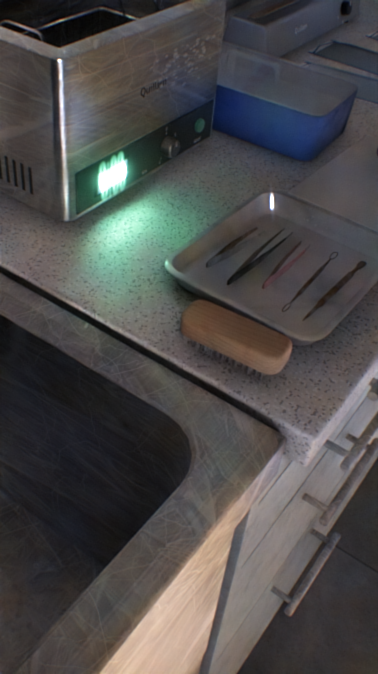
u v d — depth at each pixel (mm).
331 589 1421
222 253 679
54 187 677
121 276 663
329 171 846
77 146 654
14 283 641
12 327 615
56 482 714
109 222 729
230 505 482
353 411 917
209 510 476
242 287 662
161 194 778
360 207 789
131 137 720
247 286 663
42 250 684
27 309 618
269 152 872
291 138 846
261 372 557
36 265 666
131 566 443
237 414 543
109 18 840
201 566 487
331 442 808
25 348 620
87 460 653
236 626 925
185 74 749
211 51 771
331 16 1191
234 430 533
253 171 833
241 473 501
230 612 830
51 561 745
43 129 642
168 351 591
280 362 550
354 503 1581
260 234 721
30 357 622
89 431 625
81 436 638
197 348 591
